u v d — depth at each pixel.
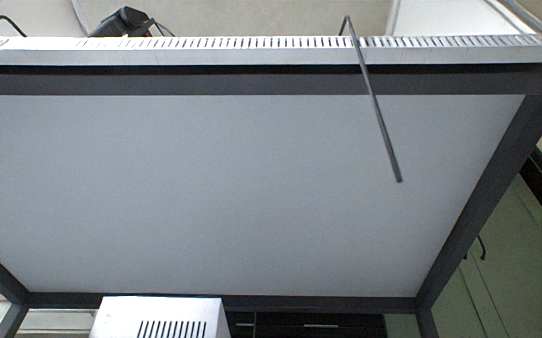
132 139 0.785
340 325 1.381
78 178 0.875
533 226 1.730
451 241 0.976
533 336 1.367
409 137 0.761
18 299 1.236
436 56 0.605
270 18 2.393
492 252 1.627
